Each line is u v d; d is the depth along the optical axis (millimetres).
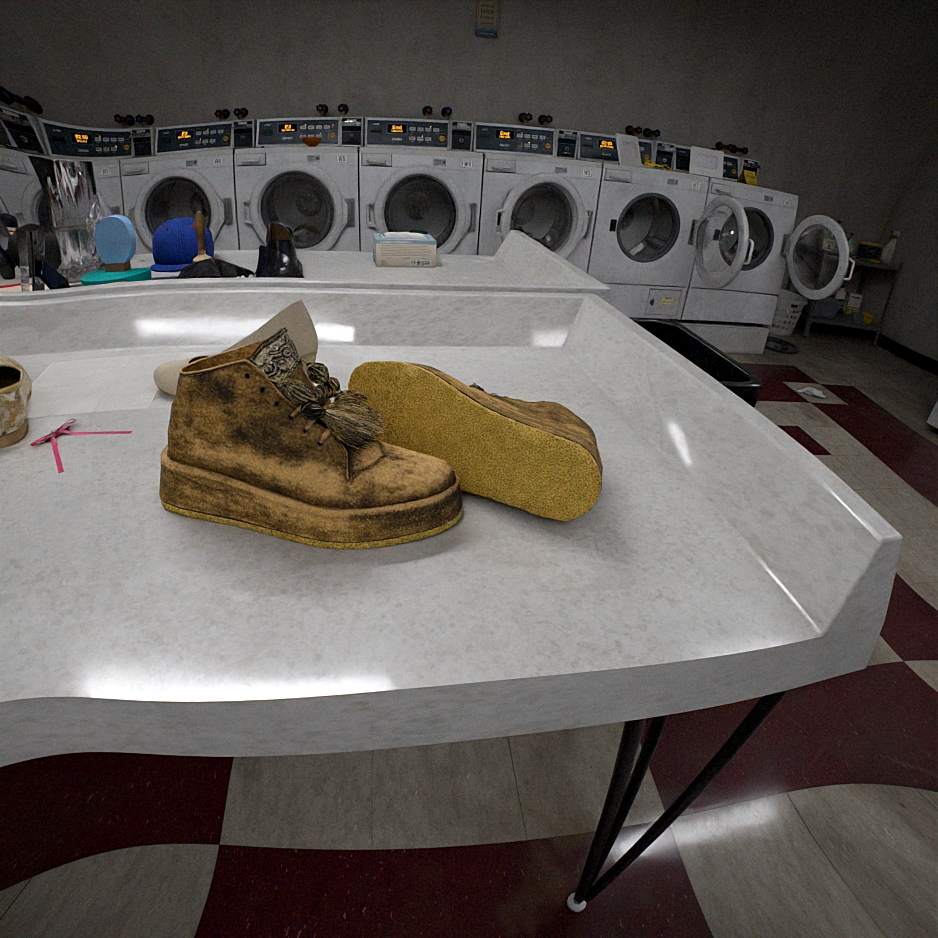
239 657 380
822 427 2829
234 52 3307
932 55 3797
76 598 409
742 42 3557
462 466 553
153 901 891
